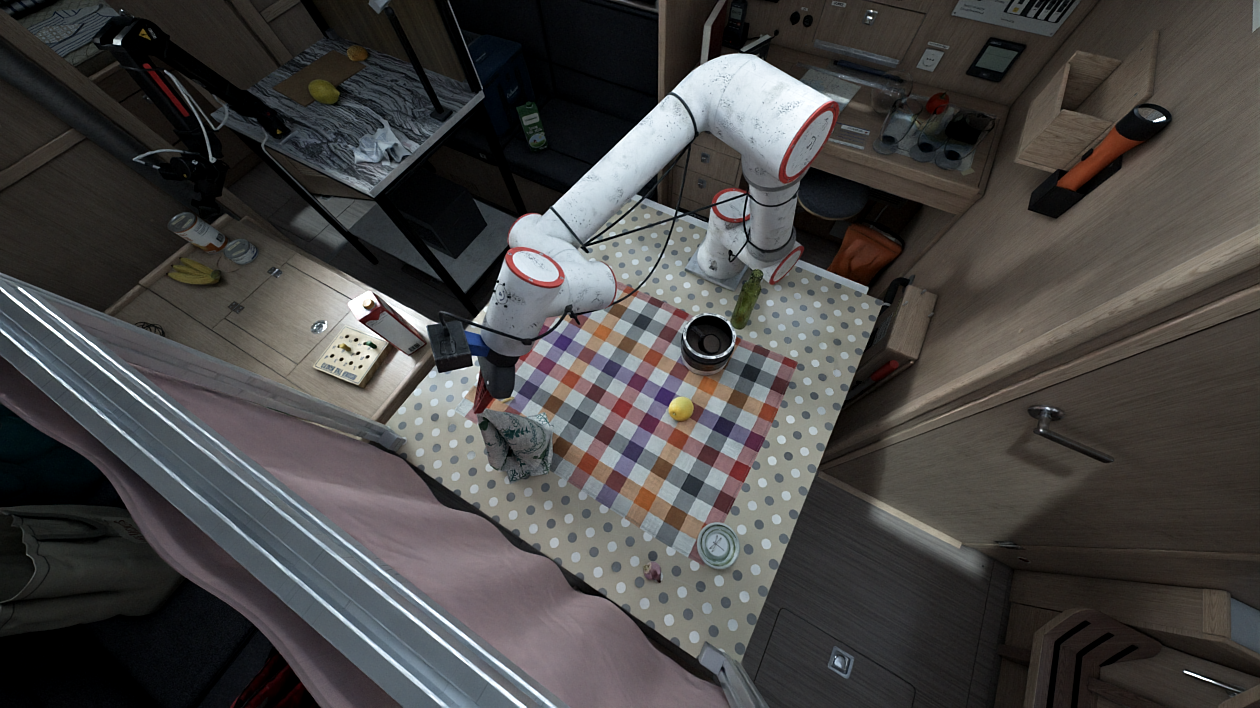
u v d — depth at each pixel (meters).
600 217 0.622
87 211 1.456
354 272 2.244
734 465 0.946
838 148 1.307
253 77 1.811
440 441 0.996
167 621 1.164
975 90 1.389
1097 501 0.928
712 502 0.914
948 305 1.086
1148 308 0.530
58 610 0.977
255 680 0.904
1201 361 0.553
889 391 1.190
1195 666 1.062
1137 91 0.735
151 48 1.023
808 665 1.444
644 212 1.280
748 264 1.001
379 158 1.313
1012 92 1.347
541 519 0.913
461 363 0.537
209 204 1.247
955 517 1.404
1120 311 0.551
